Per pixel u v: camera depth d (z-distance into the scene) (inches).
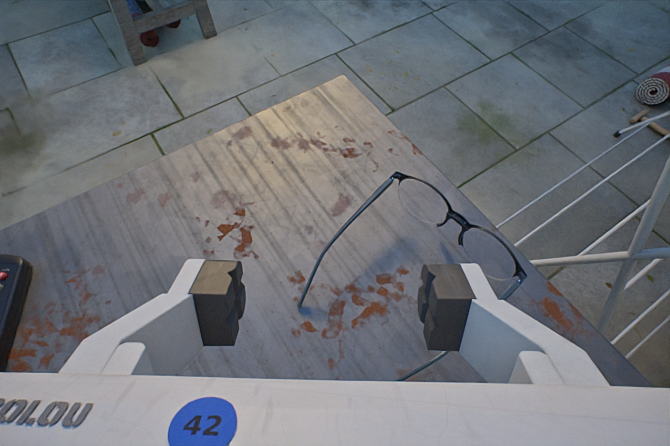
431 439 2.11
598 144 57.16
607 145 57.10
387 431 2.15
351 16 71.12
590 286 46.22
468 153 55.83
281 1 73.00
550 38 69.13
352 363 12.01
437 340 3.95
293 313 12.75
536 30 70.19
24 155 54.15
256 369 11.87
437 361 12.09
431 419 2.21
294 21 70.07
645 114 59.37
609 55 67.28
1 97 59.47
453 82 63.05
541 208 51.49
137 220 14.33
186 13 61.98
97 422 2.19
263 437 2.12
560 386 2.46
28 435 2.13
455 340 3.94
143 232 14.09
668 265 47.77
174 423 2.17
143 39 63.98
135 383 2.44
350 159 15.90
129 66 63.44
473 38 68.71
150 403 2.29
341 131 16.63
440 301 3.70
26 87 60.88
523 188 53.02
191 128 57.14
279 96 60.67
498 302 3.61
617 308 44.96
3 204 50.19
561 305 13.04
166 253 13.70
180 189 15.03
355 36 68.30
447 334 3.90
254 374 11.80
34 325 12.38
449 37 68.71
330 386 2.44
